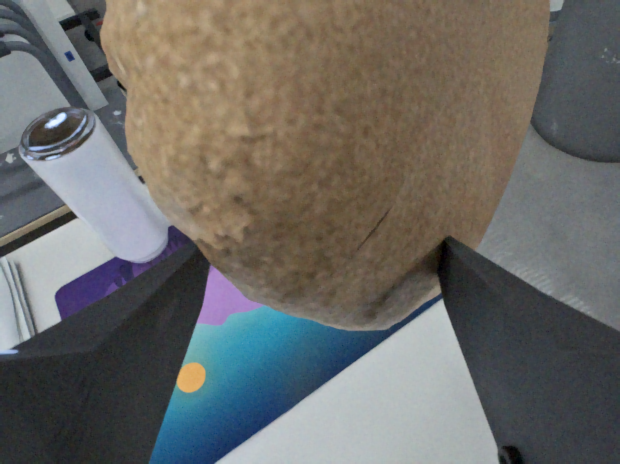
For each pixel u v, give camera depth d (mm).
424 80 98
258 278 92
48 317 434
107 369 79
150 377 95
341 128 81
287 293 95
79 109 343
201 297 120
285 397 359
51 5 1600
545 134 1460
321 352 378
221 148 73
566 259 1205
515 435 88
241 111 72
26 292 456
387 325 126
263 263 90
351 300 105
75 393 70
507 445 90
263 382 368
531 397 81
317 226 87
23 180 1459
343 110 80
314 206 84
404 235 104
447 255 115
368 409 348
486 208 137
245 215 81
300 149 78
